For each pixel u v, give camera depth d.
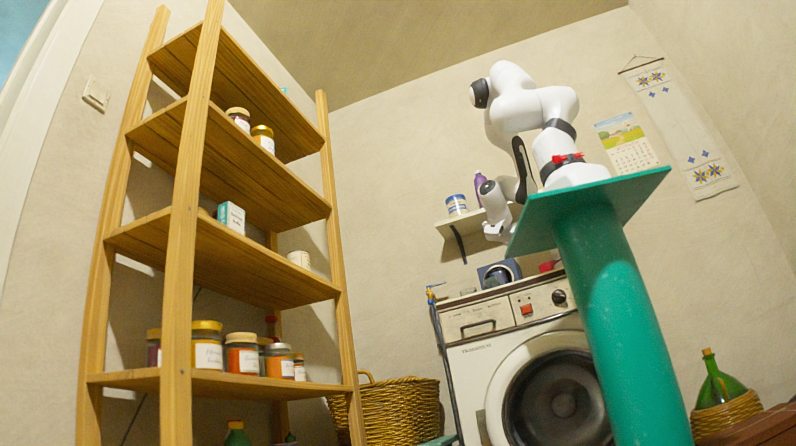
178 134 1.063
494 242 1.951
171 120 1.015
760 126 1.353
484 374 1.138
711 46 1.538
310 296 1.353
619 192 0.843
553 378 1.395
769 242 1.407
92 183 0.938
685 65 1.840
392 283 2.057
